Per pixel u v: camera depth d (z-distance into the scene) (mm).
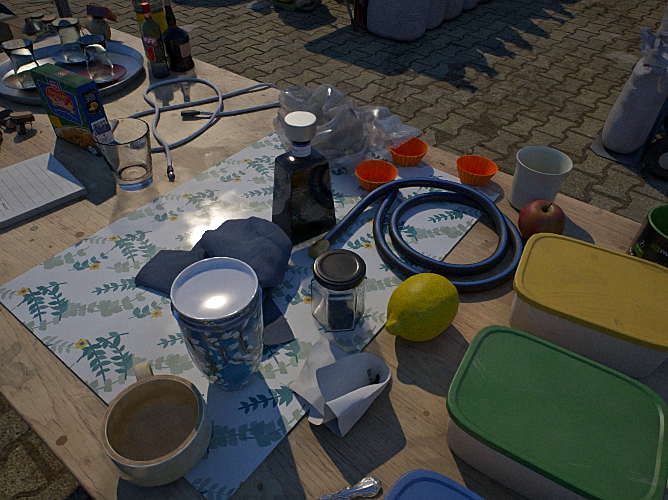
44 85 838
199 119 982
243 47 3351
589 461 409
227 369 473
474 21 3813
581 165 2299
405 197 792
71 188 783
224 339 441
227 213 756
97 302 619
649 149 2178
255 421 502
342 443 489
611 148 2359
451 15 3768
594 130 2549
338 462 475
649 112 2196
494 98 2817
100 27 1255
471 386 460
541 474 406
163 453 468
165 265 648
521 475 431
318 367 525
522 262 584
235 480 458
